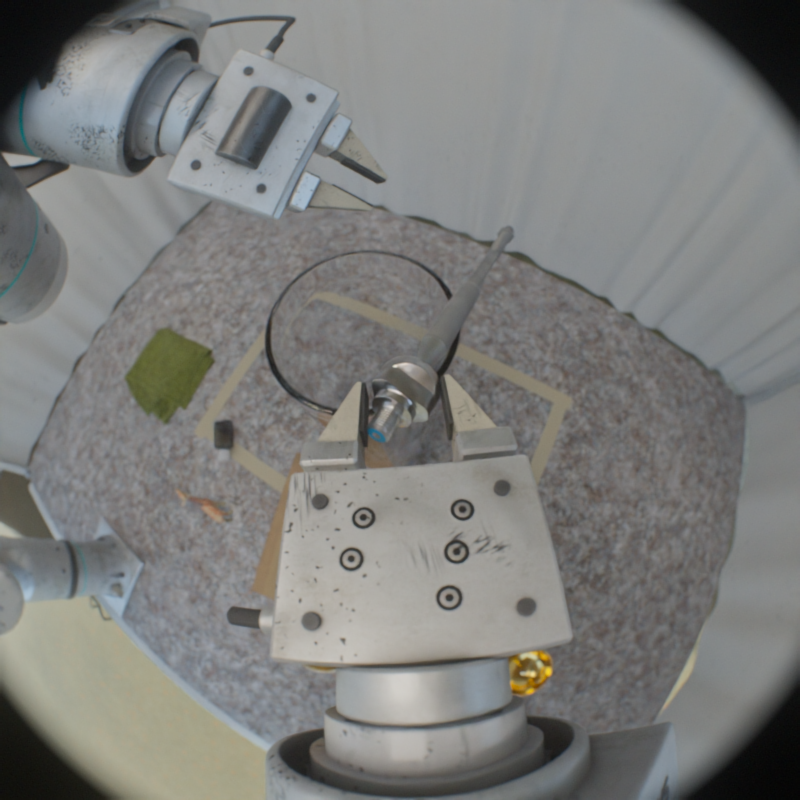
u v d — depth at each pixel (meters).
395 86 0.488
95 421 0.666
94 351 0.744
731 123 0.215
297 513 0.109
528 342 0.694
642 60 0.232
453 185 0.682
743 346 0.524
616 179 0.459
